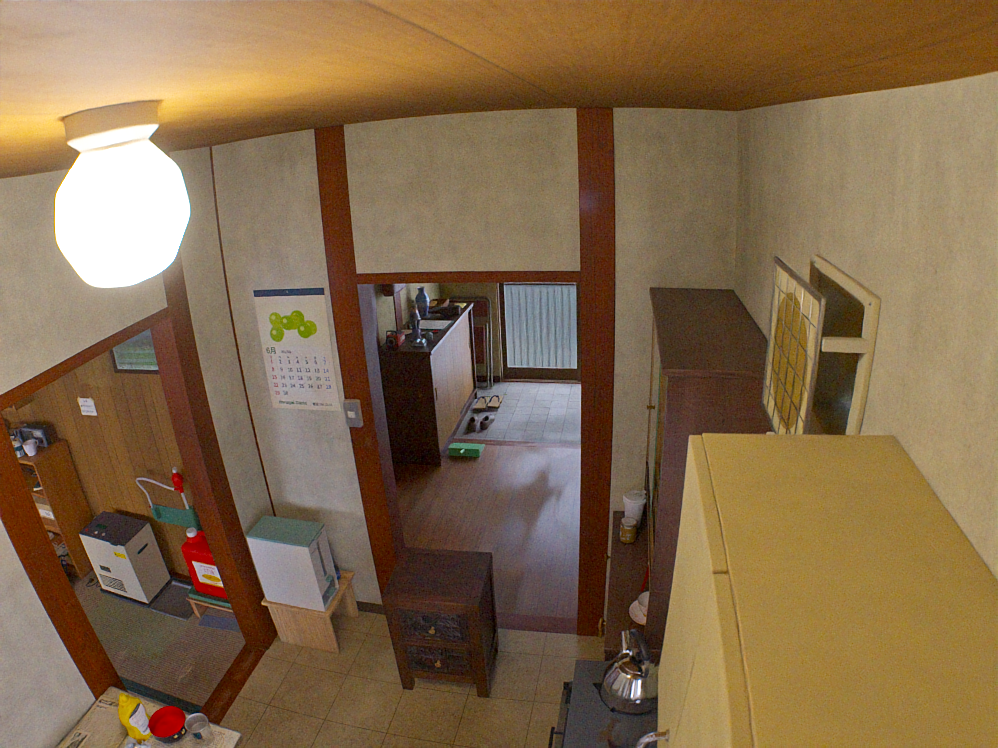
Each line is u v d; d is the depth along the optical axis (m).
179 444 2.391
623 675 1.561
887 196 0.794
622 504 2.590
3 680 1.329
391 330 4.327
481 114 2.109
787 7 0.345
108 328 1.827
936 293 0.656
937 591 0.485
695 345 1.621
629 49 0.617
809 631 0.473
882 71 0.572
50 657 1.476
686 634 0.708
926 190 0.661
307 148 2.260
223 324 2.539
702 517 0.668
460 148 2.168
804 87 0.884
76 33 0.273
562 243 2.235
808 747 0.360
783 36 0.456
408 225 2.310
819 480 0.702
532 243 2.254
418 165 2.217
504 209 2.226
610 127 2.042
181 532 3.196
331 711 2.458
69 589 1.578
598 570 2.732
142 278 0.658
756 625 0.492
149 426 2.944
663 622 1.777
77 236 0.574
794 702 0.403
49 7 0.230
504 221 2.242
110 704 1.616
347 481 2.804
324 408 2.668
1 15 0.234
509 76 0.908
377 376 2.673
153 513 3.112
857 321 1.022
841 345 0.884
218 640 2.843
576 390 5.785
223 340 2.543
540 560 3.496
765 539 0.607
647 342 2.314
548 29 0.495
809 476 0.713
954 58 0.438
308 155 2.270
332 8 0.349
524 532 3.762
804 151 1.213
